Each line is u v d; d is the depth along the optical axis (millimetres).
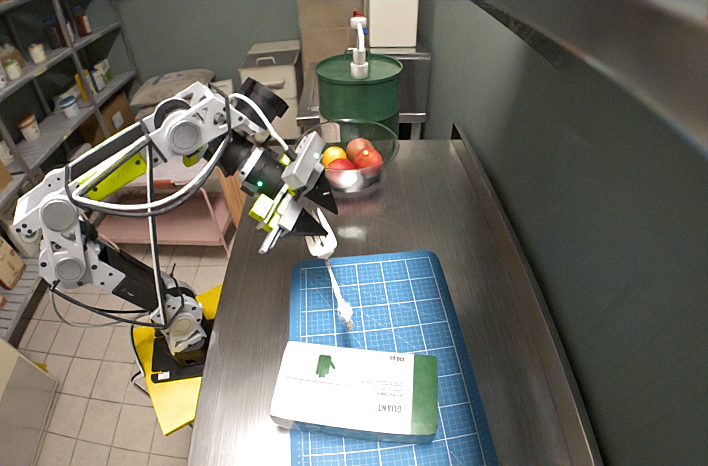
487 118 813
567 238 508
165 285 563
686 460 237
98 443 1123
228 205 1714
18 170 1477
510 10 158
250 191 482
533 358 538
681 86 67
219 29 2410
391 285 658
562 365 466
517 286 629
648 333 325
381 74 1047
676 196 285
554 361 486
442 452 440
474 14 806
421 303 627
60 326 1521
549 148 546
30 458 988
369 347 568
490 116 793
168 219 1818
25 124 1650
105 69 2297
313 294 647
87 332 1507
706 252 248
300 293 649
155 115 403
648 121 316
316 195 539
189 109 380
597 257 431
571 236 497
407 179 895
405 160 957
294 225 493
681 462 243
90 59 2408
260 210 464
